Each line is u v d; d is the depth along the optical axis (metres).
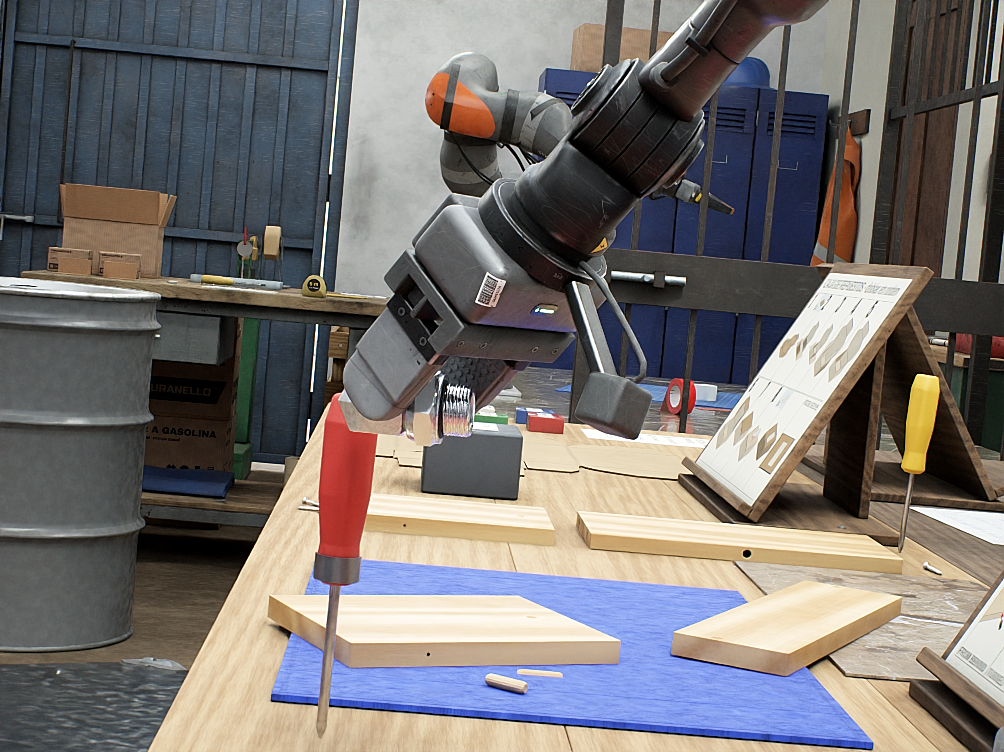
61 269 6.071
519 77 8.438
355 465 1.066
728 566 1.887
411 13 8.401
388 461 2.508
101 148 8.517
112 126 8.523
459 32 8.415
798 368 2.361
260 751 1.071
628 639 1.454
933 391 2.063
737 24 0.866
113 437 4.803
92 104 8.513
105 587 4.838
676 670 1.359
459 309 0.926
